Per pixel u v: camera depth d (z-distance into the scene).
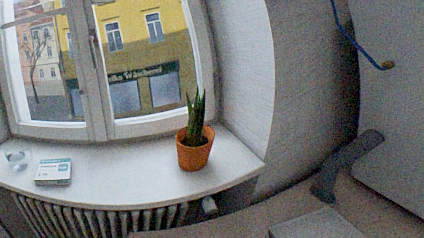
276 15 0.175
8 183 0.343
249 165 0.133
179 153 0.296
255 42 0.242
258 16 0.224
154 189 0.244
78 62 0.631
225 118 0.367
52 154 0.538
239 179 0.122
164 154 0.382
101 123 0.553
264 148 0.126
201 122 0.295
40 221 0.341
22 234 0.352
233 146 0.237
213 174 0.190
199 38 0.484
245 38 0.287
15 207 0.467
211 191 0.147
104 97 0.578
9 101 0.722
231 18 0.350
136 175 0.328
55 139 0.642
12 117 0.707
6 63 0.771
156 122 0.495
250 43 0.264
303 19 0.124
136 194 0.248
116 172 0.368
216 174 0.184
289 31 0.150
